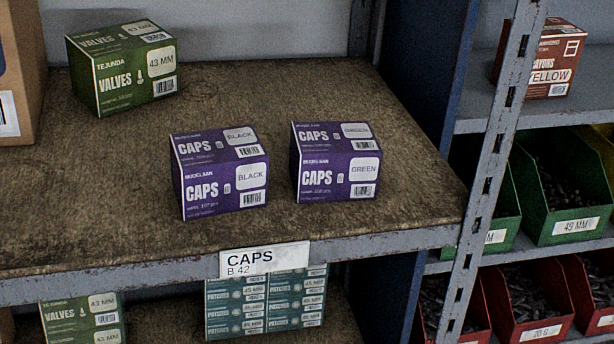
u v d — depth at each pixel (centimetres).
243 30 95.8
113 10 88.6
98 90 74.9
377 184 65.7
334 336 113.0
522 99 59.1
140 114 78.6
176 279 58.8
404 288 100.2
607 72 102.8
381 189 68.7
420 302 118.3
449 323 77.9
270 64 95.6
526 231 104.5
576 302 122.4
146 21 84.4
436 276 126.1
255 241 59.5
